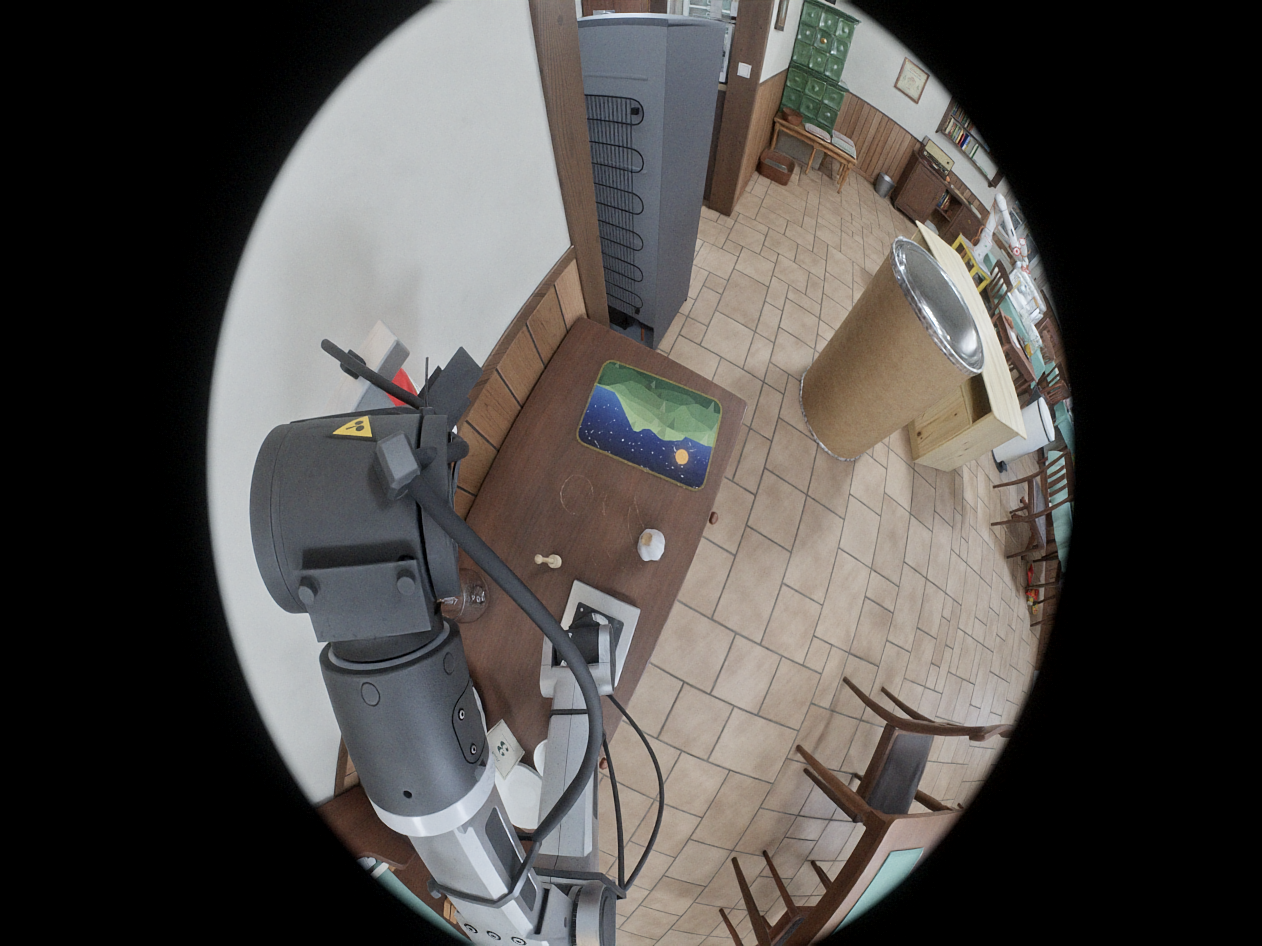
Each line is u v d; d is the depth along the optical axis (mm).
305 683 192
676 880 819
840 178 2305
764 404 1517
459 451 83
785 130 2082
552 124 310
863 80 1514
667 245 1036
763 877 784
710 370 1571
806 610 1228
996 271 1180
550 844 142
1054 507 626
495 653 470
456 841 50
